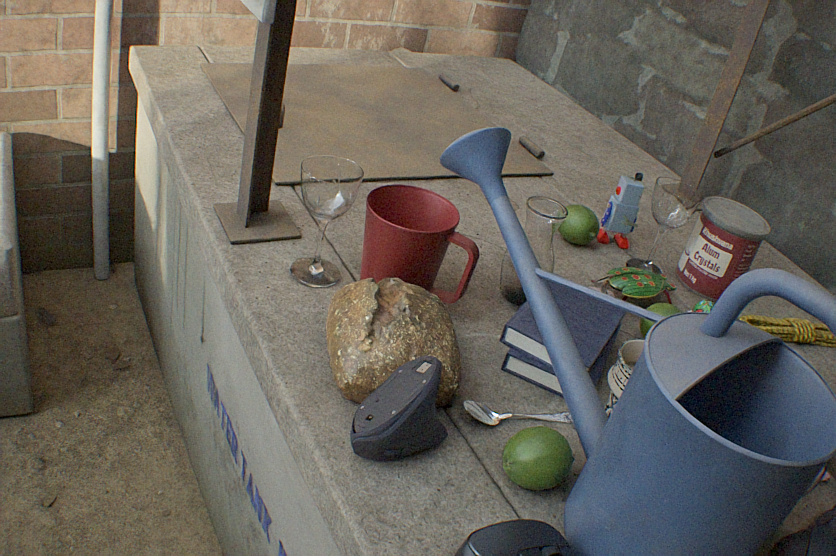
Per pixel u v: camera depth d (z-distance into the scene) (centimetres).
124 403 150.3
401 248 85.8
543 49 196.5
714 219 105.9
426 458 72.0
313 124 131.7
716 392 68.6
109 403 149.2
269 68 90.6
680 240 126.8
